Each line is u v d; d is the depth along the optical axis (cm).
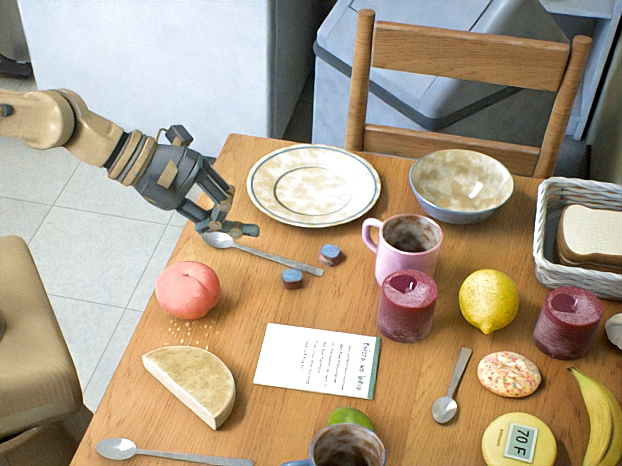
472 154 147.2
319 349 127.7
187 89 245.3
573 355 125.9
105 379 214.8
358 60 161.5
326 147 154.4
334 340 128.8
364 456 112.3
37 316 128.6
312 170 152.8
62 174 263.2
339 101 201.8
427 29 154.9
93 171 264.1
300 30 262.2
